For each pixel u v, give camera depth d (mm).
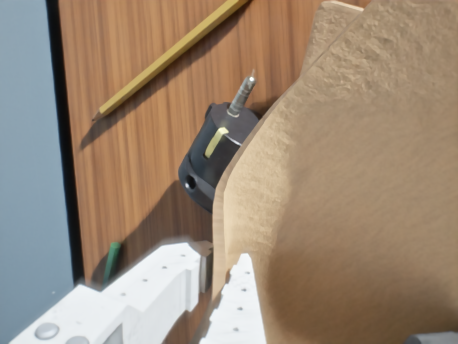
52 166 443
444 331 216
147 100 363
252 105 306
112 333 171
